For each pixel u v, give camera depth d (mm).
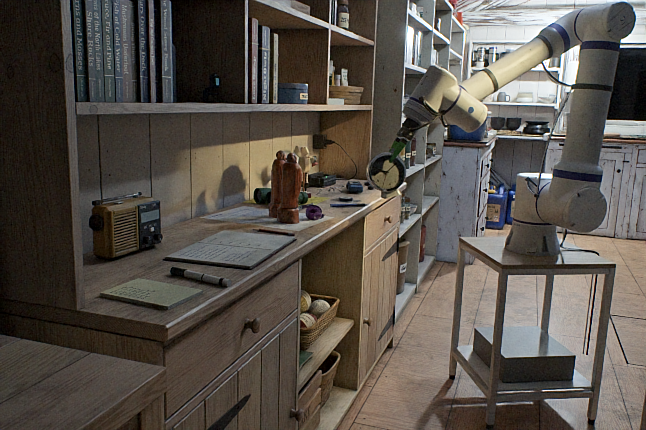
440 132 4178
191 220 1727
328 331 2079
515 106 5993
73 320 987
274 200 1793
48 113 930
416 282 3655
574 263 2072
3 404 683
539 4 5761
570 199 1946
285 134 2386
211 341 1113
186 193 1727
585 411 2302
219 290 1109
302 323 1937
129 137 1459
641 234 5335
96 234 1274
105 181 1390
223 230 1575
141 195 1526
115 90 1075
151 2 1143
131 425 752
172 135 1633
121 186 1447
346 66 2669
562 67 5639
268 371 1392
